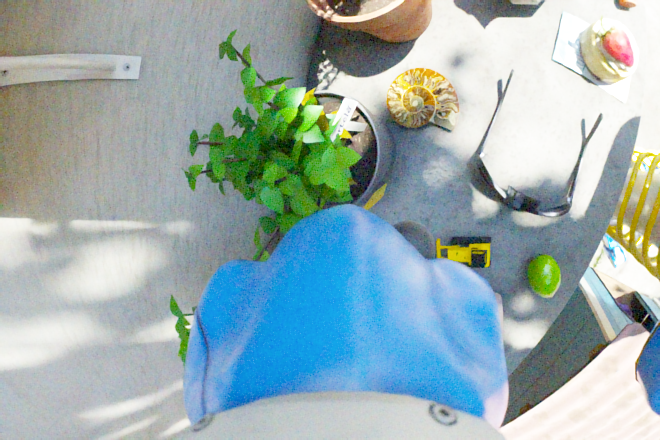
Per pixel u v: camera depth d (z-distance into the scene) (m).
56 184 0.175
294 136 0.218
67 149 0.175
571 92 0.212
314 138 0.215
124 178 0.241
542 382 0.489
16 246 0.146
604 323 0.358
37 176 0.155
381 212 0.402
